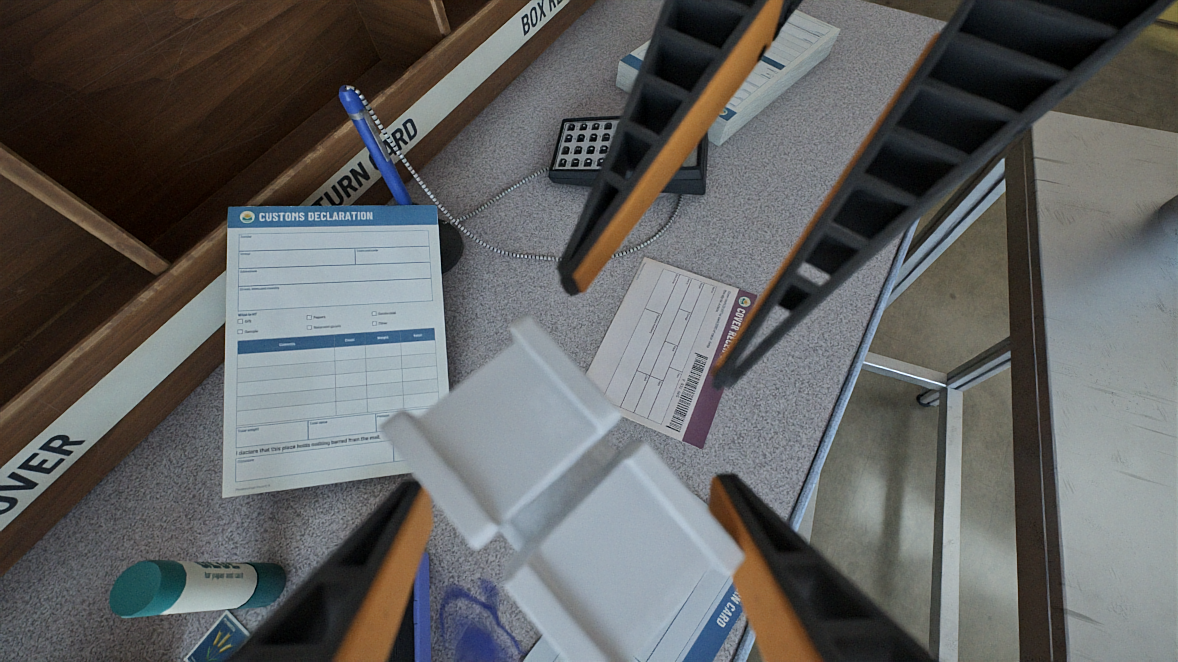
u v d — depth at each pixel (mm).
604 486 76
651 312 382
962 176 90
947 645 948
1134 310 496
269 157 442
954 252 1543
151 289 310
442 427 76
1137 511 409
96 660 288
